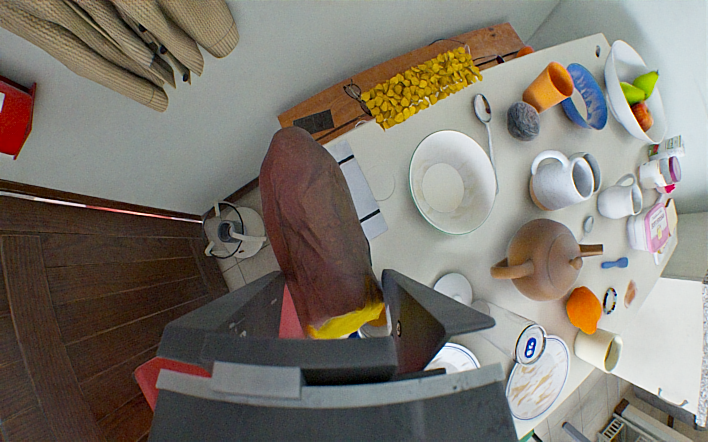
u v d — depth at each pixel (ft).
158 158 1.877
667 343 1.344
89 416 0.857
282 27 1.476
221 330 0.206
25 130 0.503
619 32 1.661
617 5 1.478
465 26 2.394
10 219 0.737
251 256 3.819
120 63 0.755
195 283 2.976
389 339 0.187
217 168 2.731
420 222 1.350
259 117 2.350
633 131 1.148
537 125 1.221
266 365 0.165
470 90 1.384
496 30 2.433
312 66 2.062
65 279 1.137
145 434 1.239
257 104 2.144
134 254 2.067
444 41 2.426
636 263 1.303
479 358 1.305
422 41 2.418
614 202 1.150
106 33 0.573
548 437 3.536
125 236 2.016
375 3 1.634
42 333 0.775
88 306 1.283
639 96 1.060
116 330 1.480
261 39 1.478
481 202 1.202
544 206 1.215
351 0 1.514
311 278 0.458
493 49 2.417
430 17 2.046
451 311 0.246
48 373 0.711
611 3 1.542
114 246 1.813
